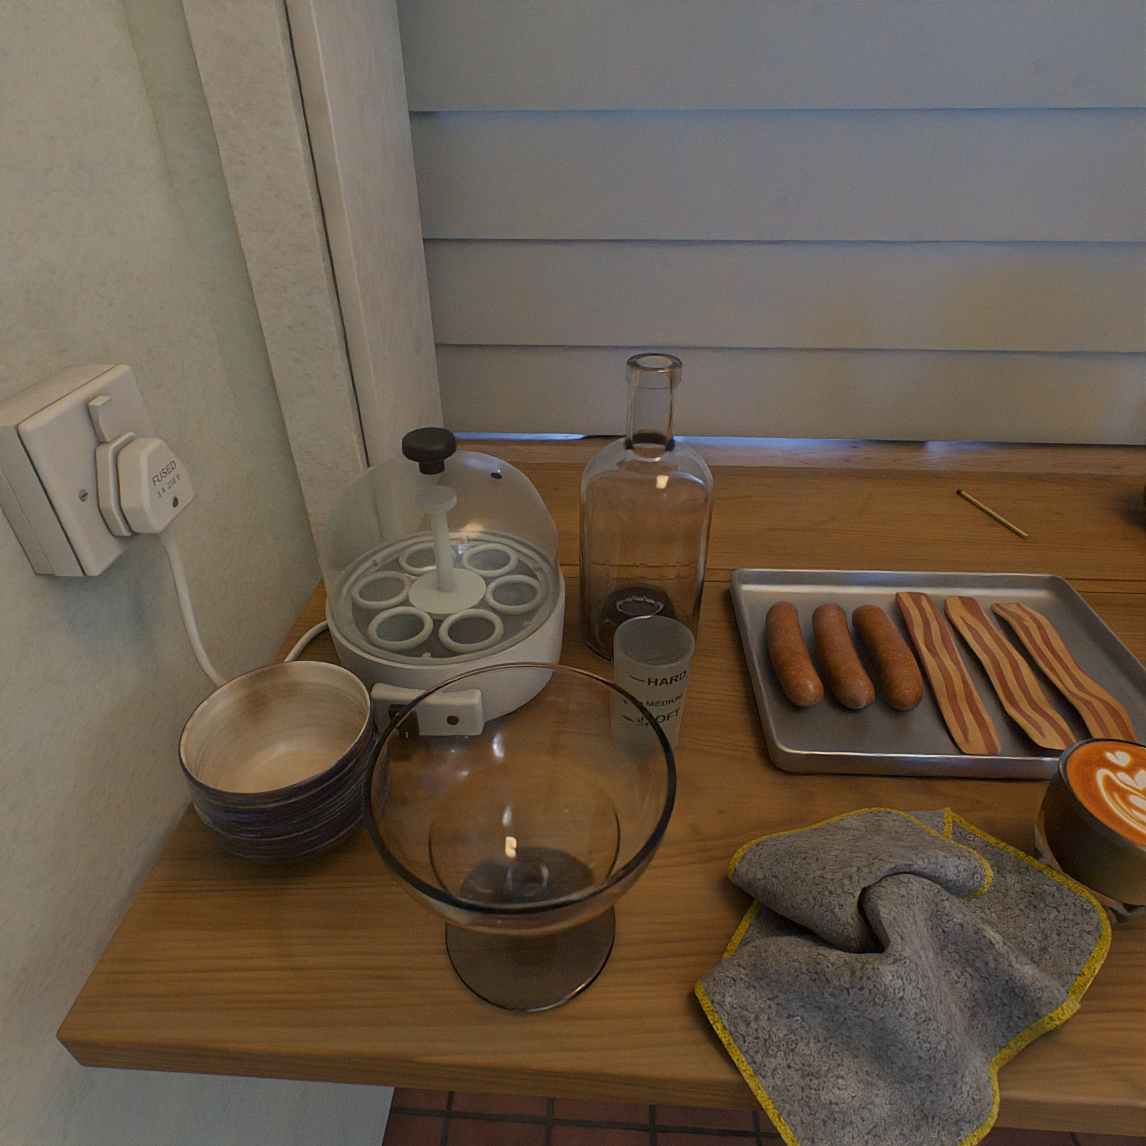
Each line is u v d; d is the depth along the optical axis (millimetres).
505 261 750
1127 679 515
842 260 731
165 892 393
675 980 354
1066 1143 1046
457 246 745
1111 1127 324
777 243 725
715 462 815
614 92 647
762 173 684
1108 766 369
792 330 773
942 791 445
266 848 370
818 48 620
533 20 621
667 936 372
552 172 693
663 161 683
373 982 354
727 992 332
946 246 718
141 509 378
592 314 776
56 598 397
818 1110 306
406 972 358
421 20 625
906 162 672
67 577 405
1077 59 614
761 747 474
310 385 549
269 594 650
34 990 390
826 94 638
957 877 342
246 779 435
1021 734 478
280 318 521
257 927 377
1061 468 798
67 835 411
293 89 445
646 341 789
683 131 668
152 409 476
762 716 481
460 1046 331
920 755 440
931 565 643
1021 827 423
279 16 424
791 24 612
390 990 351
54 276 389
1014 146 660
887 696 490
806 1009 320
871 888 333
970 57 618
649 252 737
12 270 362
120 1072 463
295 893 392
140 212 458
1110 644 534
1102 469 795
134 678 465
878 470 793
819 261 733
